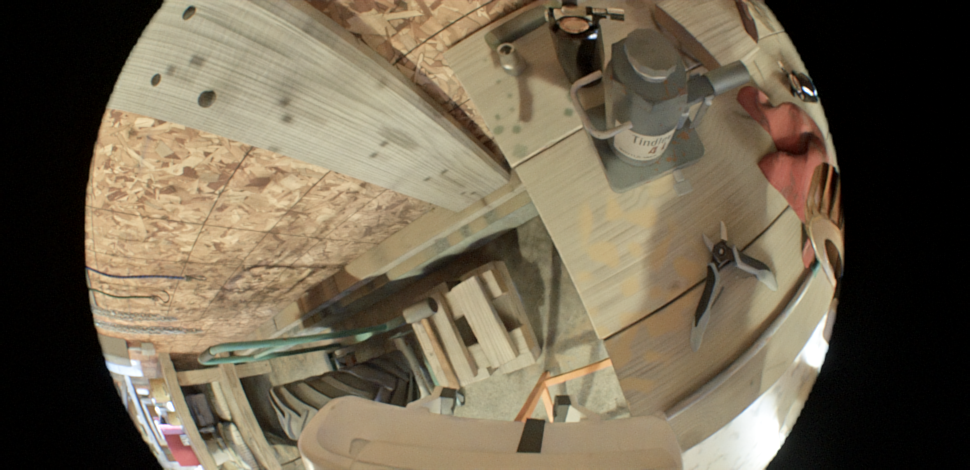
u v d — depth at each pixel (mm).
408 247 1095
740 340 242
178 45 145
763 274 226
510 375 1226
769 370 206
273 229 707
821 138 111
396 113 469
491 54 400
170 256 517
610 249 325
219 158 406
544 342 1187
